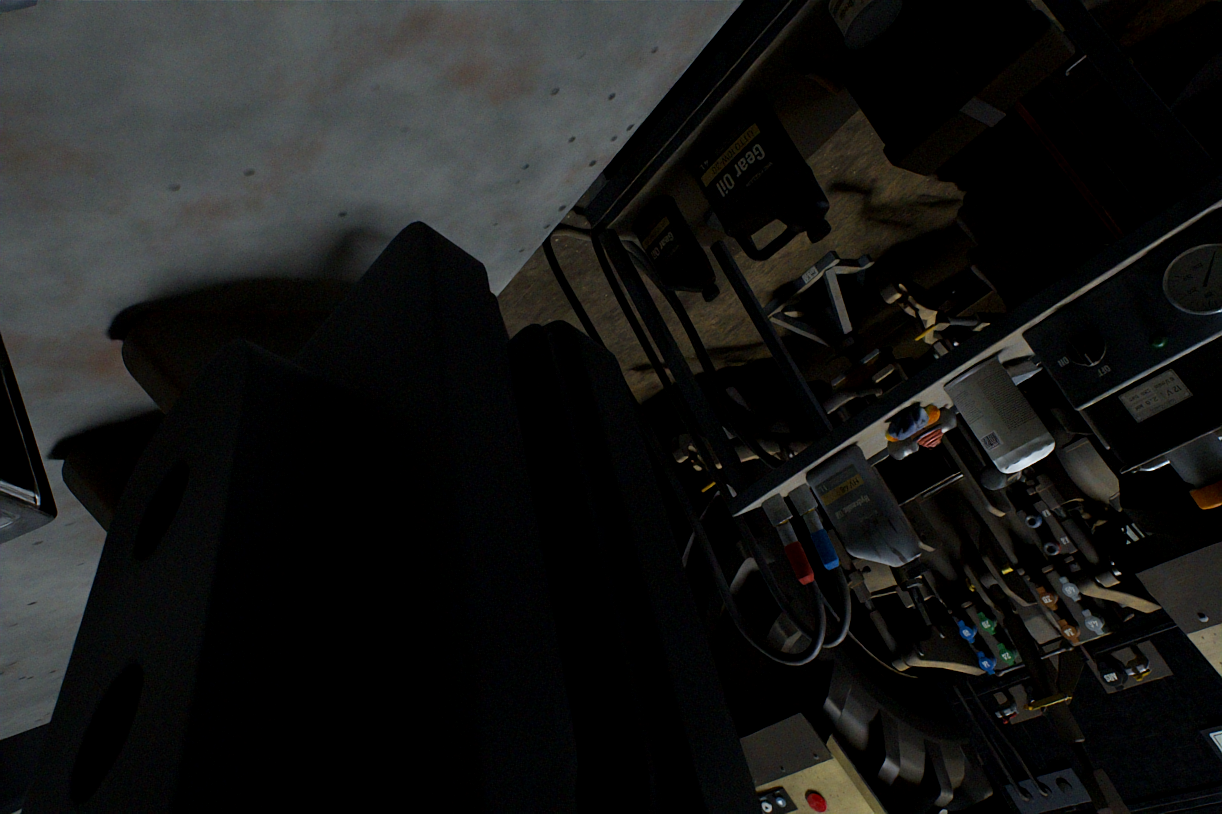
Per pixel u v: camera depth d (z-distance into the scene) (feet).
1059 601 10.053
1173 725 10.138
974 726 11.572
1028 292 8.710
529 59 0.857
